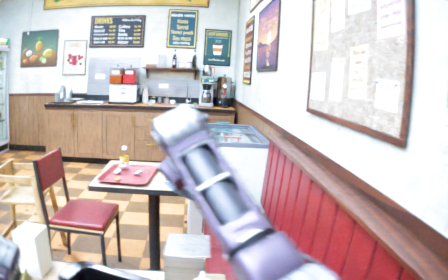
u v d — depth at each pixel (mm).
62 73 5370
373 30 1149
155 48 5452
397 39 988
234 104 5635
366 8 1188
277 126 2685
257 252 372
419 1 859
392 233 900
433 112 833
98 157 5043
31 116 5470
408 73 925
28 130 5511
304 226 1583
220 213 425
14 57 5229
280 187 2096
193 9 5376
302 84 2082
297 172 1792
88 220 2043
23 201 2058
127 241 2798
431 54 830
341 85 1457
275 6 2778
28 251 897
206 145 490
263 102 3279
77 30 5265
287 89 2431
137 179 2016
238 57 5345
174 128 490
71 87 5446
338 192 1269
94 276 928
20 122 5468
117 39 5347
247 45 4337
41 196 1949
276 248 374
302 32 2081
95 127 4960
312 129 1882
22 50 5210
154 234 2194
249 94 4136
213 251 1827
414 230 887
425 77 867
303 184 1676
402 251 787
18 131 5495
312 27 1826
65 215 2068
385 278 851
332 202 1308
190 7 5365
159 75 5545
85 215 2111
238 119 5061
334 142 1566
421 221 858
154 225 2182
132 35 5357
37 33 5183
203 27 5449
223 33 5480
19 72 5294
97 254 2516
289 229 1809
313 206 1505
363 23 1226
